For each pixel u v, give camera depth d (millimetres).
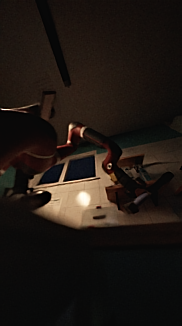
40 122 263
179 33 974
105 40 1001
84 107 1470
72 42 1008
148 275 153
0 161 182
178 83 1268
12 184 1419
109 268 170
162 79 1237
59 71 1171
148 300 137
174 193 729
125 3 852
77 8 867
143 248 178
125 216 715
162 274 151
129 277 157
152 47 1039
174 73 1196
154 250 173
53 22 919
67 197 996
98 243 176
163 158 1051
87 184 1059
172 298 133
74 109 1489
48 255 57
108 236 180
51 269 57
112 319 124
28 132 230
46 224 58
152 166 1007
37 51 1051
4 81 1234
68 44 1018
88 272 100
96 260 183
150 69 1167
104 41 1006
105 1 844
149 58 1099
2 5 852
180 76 1217
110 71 1176
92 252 193
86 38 990
